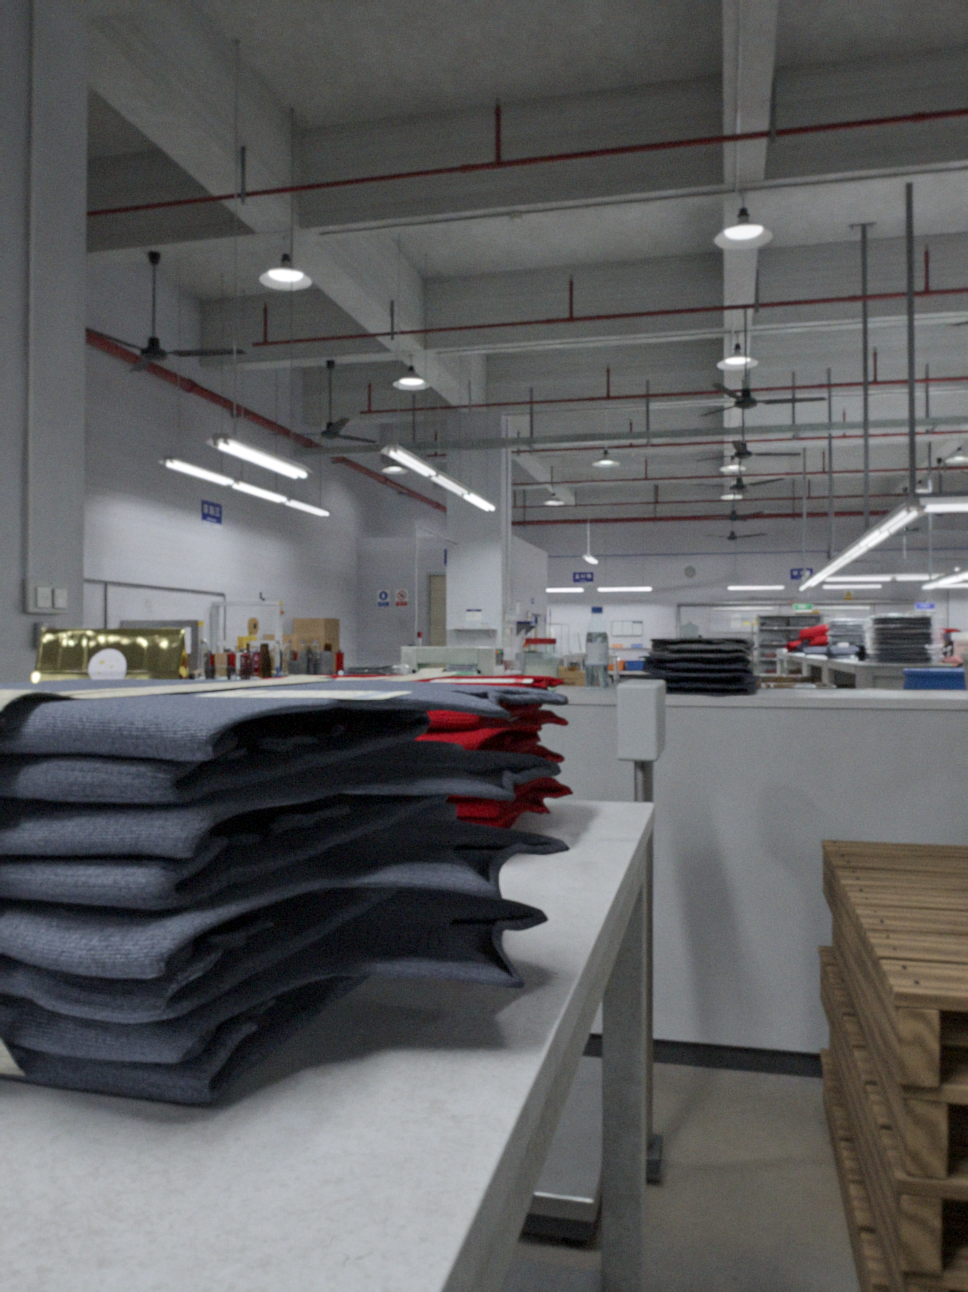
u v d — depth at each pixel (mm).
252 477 12274
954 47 6300
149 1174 375
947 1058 1315
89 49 5115
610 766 2431
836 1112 1915
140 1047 415
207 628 11203
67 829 432
